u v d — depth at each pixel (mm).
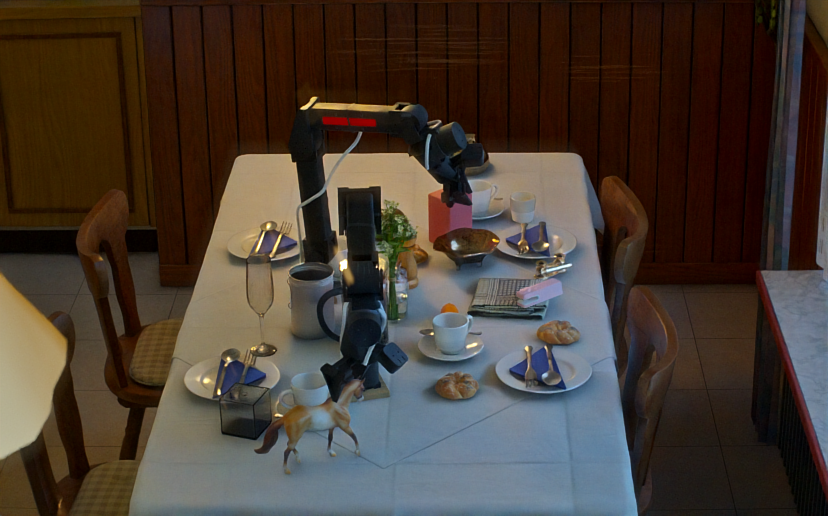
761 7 5142
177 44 5785
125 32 5998
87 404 5388
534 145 5896
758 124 5850
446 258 4460
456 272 4387
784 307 4536
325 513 3448
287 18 5743
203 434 3700
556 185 4876
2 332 1029
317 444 3660
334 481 3531
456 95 5833
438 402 3808
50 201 6246
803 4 4519
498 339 4064
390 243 4054
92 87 6077
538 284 4187
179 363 3983
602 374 3910
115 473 4093
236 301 4259
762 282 4669
